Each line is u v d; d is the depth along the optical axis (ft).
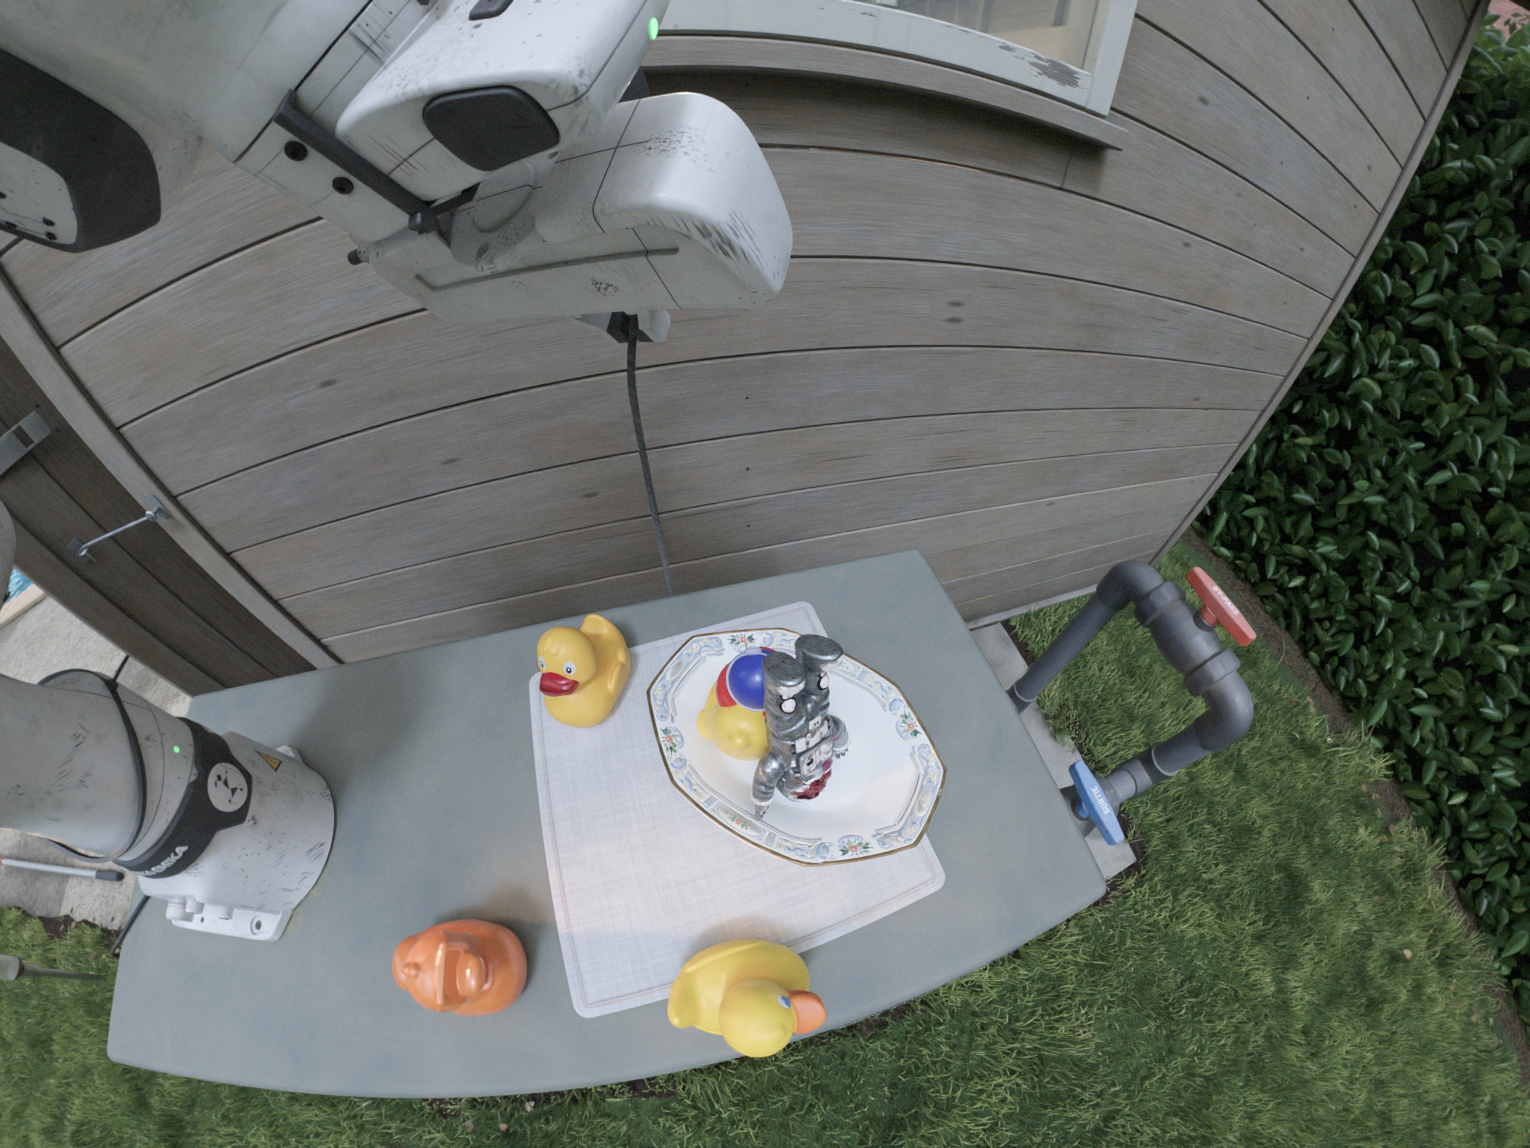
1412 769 2.930
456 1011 0.697
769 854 0.972
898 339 1.920
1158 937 2.571
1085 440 2.802
